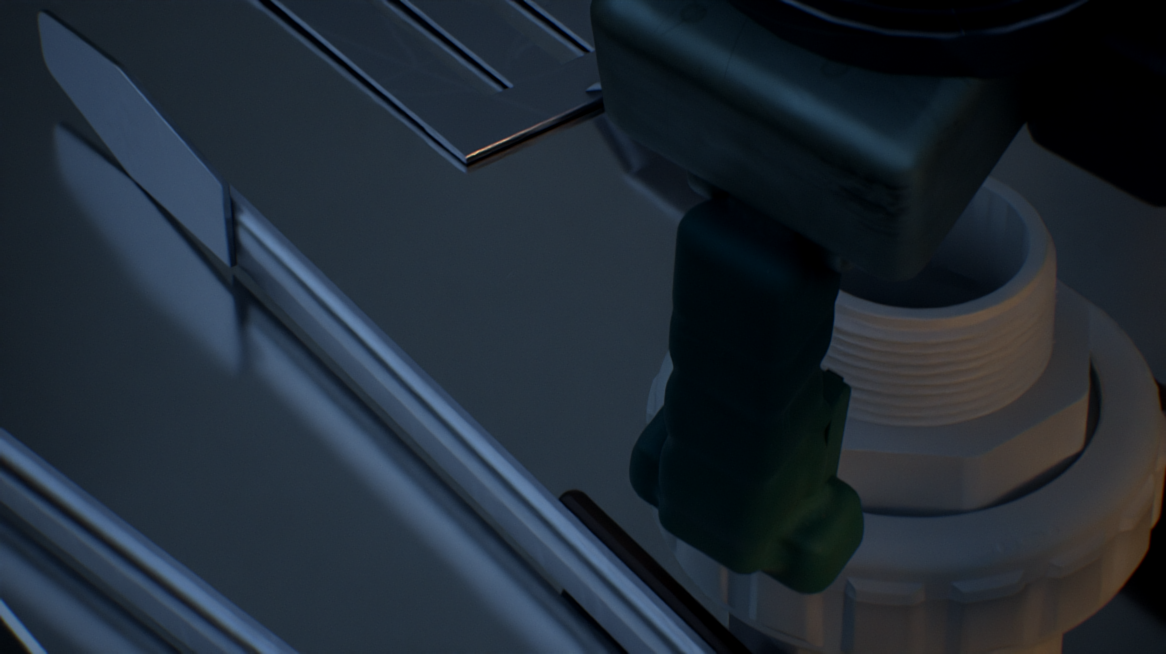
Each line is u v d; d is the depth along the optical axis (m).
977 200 0.590
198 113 0.773
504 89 0.778
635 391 0.694
